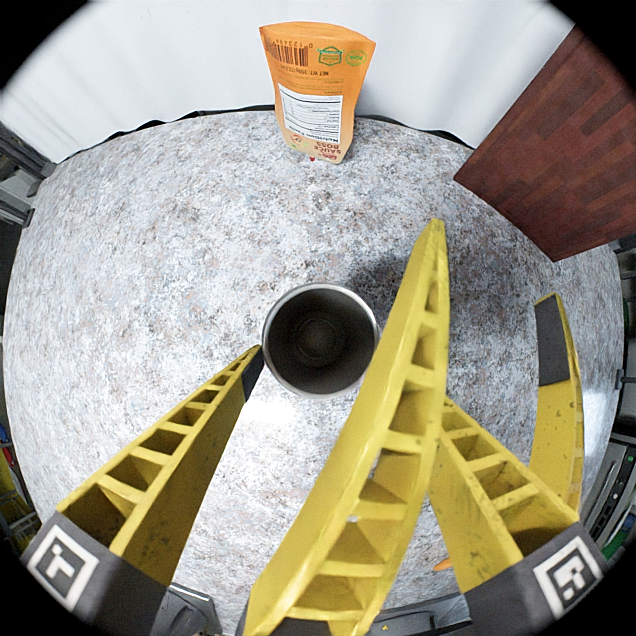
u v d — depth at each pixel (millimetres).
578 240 214
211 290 280
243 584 227
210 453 61
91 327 270
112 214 290
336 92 161
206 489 53
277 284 283
